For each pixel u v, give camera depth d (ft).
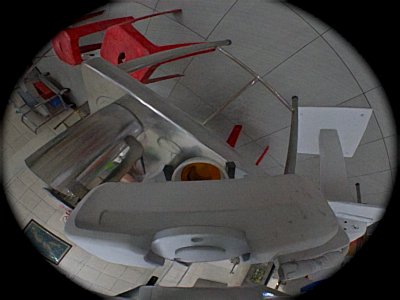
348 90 1.689
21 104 5.626
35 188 5.093
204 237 0.207
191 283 6.739
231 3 1.429
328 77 1.729
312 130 2.607
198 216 0.295
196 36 2.127
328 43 1.333
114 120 0.739
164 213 0.307
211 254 0.240
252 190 0.348
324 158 1.956
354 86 1.583
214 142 0.793
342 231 0.227
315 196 0.297
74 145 0.585
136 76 1.768
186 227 0.221
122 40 1.332
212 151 0.777
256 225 0.252
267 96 2.568
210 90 3.047
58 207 5.402
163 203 0.328
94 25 1.715
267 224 0.250
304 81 1.996
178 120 0.738
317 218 0.239
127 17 2.020
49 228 4.770
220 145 0.805
